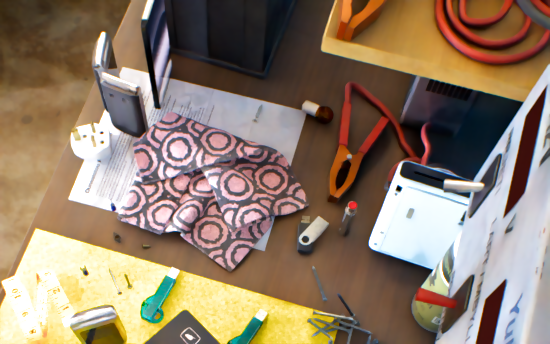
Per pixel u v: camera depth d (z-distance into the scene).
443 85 0.829
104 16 2.041
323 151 0.913
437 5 0.551
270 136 0.921
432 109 0.874
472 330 0.439
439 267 0.733
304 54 0.962
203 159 0.880
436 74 0.549
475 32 0.549
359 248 0.869
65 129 1.921
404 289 0.852
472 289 0.473
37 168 1.883
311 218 0.883
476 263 0.484
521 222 0.402
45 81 1.971
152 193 0.885
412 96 0.864
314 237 0.863
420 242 0.815
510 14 0.554
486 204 0.510
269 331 0.832
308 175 0.903
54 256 0.866
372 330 0.836
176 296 0.848
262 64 0.925
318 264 0.863
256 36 0.879
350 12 0.531
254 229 0.874
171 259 0.867
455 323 0.493
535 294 0.347
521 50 0.543
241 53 0.916
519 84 0.534
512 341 0.350
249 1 0.828
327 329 0.828
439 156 0.909
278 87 0.945
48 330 0.836
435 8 0.551
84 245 0.870
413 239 0.815
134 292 0.850
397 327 0.836
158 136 0.892
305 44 0.967
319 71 0.953
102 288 0.852
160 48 0.865
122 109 0.863
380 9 0.542
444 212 0.770
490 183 0.504
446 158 0.908
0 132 1.920
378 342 0.831
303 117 0.930
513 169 0.460
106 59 0.845
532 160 0.419
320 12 0.984
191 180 0.897
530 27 0.545
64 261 0.864
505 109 0.931
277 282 0.856
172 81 0.950
